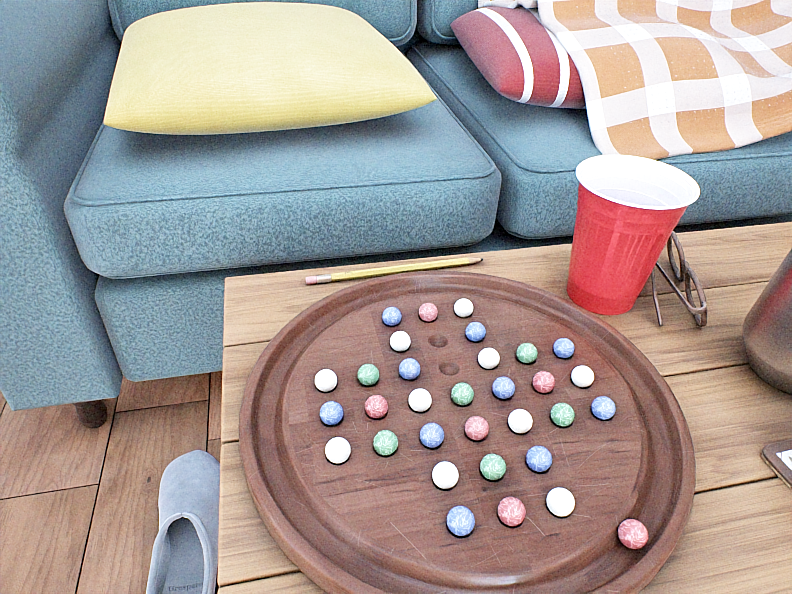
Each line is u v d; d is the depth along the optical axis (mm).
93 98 856
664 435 381
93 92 859
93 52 899
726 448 393
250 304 503
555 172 748
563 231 799
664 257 583
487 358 412
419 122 834
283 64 686
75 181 677
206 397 981
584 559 308
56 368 756
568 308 474
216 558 726
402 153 741
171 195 658
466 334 440
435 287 505
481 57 869
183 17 764
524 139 795
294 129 778
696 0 885
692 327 496
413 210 723
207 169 689
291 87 681
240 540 330
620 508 329
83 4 836
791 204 861
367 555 308
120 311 748
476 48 898
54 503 815
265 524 327
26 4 673
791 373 411
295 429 368
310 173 696
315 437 363
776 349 414
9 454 878
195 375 1021
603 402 378
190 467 807
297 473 342
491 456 341
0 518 794
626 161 494
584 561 308
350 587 286
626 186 504
